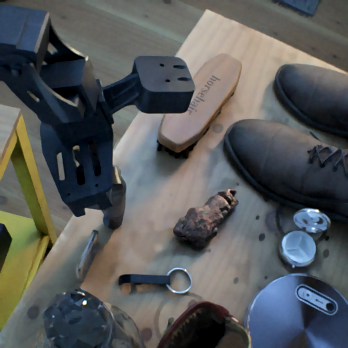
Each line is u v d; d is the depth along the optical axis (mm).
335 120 668
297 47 1738
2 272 1164
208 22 756
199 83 649
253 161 624
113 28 1698
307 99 672
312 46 1748
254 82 714
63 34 1669
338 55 1743
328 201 592
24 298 559
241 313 573
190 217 585
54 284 569
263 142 622
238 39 747
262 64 730
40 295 562
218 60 669
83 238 595
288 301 561
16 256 1183
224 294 581
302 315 556
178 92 392
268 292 564
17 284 1156
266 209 631
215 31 750
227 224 618
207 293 580
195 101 637
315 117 677
